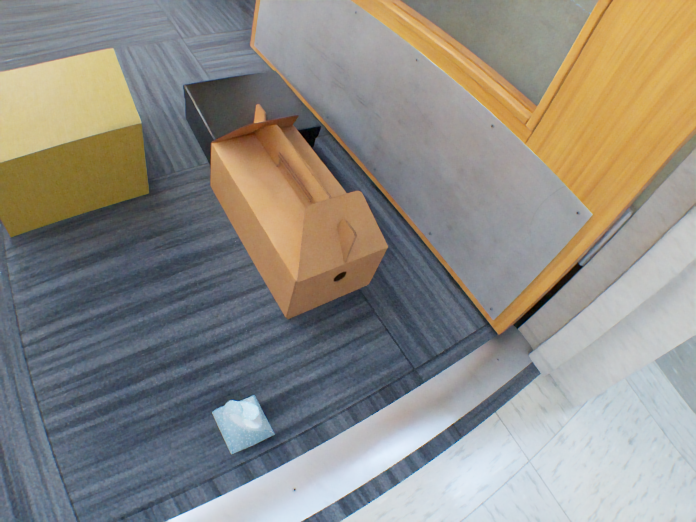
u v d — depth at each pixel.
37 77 0.610
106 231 0.654
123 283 0.611
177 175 0.754
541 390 0.660
